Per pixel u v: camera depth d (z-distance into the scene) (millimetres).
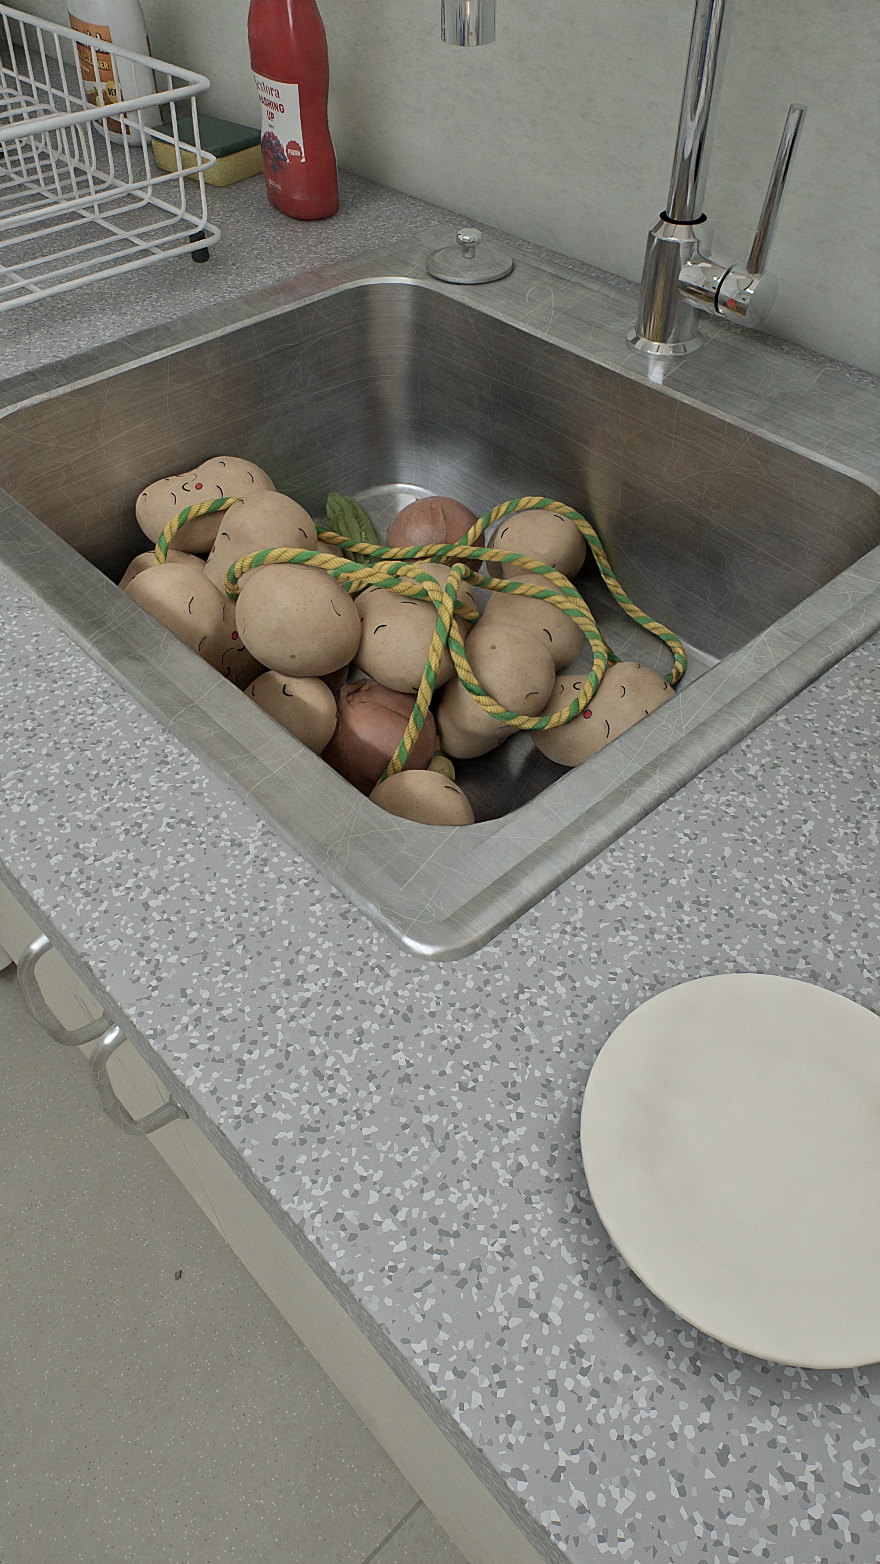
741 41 652
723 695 481
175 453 766
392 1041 365
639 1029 351
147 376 721
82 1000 886
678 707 475
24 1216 1221
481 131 838
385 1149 338
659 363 704
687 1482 276
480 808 664
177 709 474
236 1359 1117
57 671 498
